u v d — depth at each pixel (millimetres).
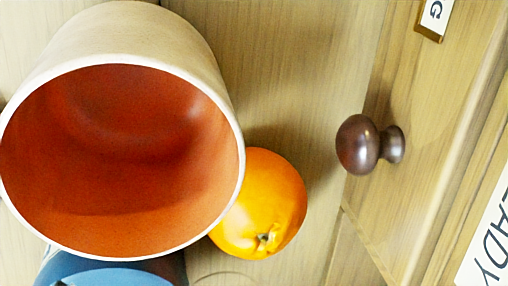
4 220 235
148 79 211
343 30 218
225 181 167
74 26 159
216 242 219
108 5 175
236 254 218
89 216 173
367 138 182
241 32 209
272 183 209
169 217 178
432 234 180
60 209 165
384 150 192
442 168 166
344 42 222
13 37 191
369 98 222
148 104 217
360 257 292
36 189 159
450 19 161
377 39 224
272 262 290
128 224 177
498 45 141
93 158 209
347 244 283
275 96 229
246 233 206
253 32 210
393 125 198
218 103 136
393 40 199
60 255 204
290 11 209
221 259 280
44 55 145
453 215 169
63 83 203
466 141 158
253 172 209
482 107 152
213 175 181
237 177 153
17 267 252
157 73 210
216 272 285
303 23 213
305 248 289
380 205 212
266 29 211
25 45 193
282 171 215
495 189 147
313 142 248
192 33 178
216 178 177
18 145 154
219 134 193
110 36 138
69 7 189
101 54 123
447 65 163
